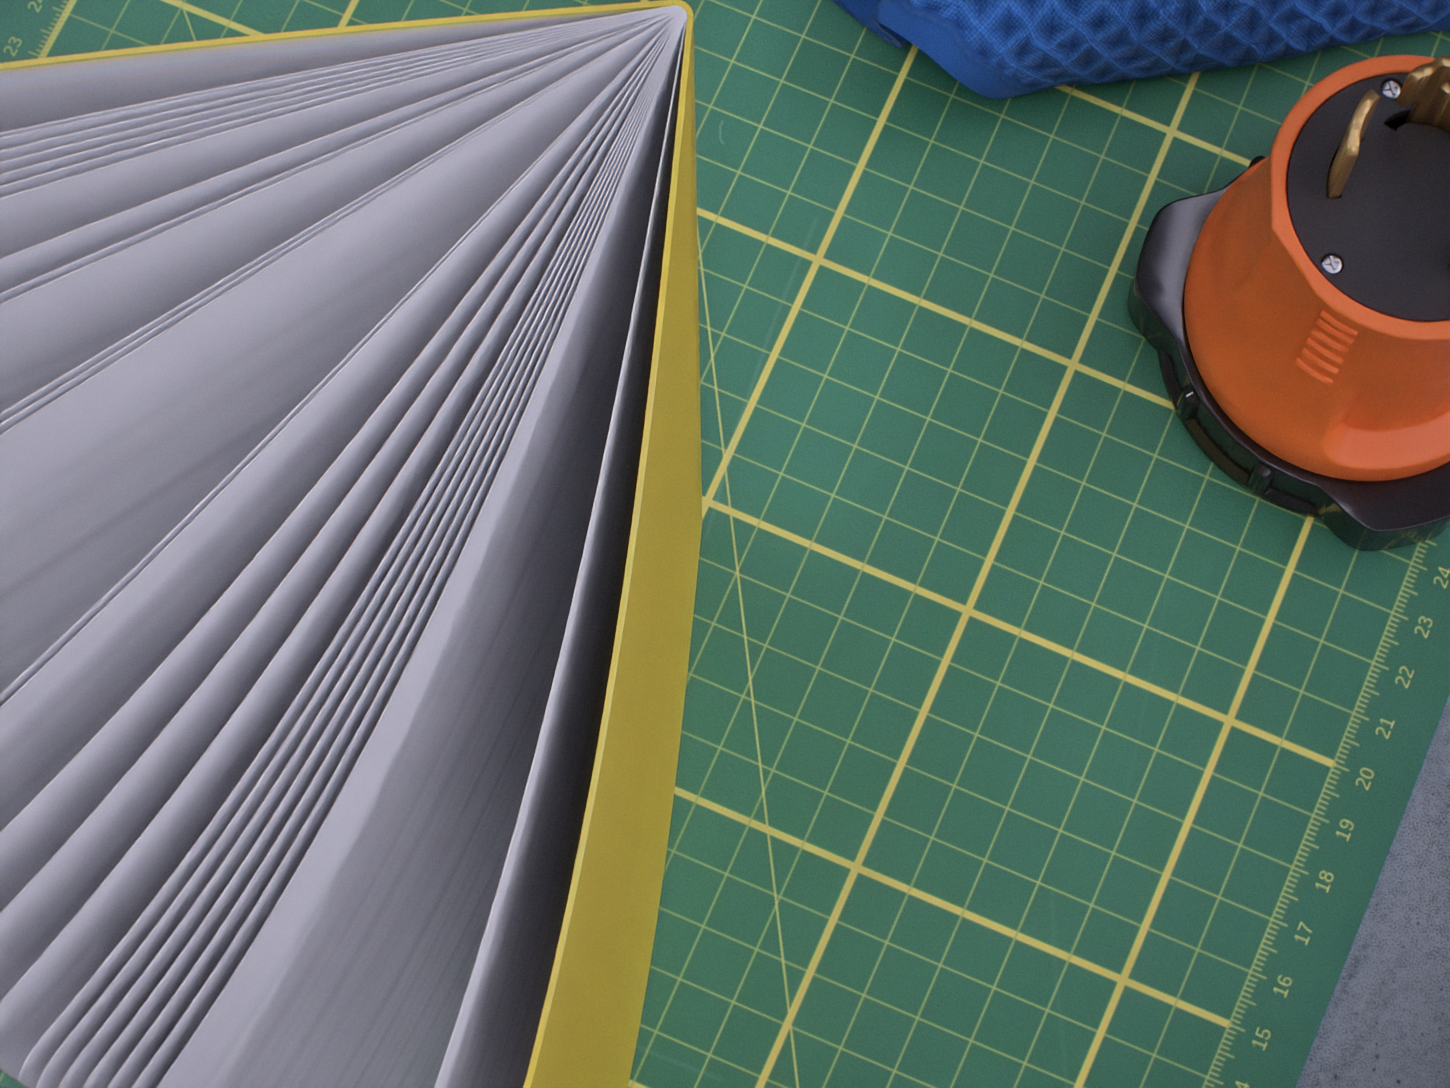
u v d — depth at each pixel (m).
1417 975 0.580
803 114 0.624
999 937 0.580
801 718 0.592
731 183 0.620
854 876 0.584
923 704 0.592
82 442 0.402
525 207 0.402
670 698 0.526
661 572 0.450
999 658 0.595
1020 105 0.624
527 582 0.434
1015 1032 0.576
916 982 0.578
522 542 0.419
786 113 0.624
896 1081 0.573
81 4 0.632
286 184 0.396
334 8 0.631
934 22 0.600
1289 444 0.582
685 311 0.450
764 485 0.604
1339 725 0.591
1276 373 0.570
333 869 0.390
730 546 0.601
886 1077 0.574
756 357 0.611
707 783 0.589
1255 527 0.601
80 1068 0.369
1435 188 0.544
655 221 0.401
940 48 0.600
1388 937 0.582
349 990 0.438
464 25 0.401
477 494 0.384
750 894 0.583
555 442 0.415
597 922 0.414
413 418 0.390
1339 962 0.579
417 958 0.479
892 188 0.620
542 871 0.415
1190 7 0.604
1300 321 0.553
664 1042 0.576
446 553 0.386
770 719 0.592
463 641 0.405
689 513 0.532
